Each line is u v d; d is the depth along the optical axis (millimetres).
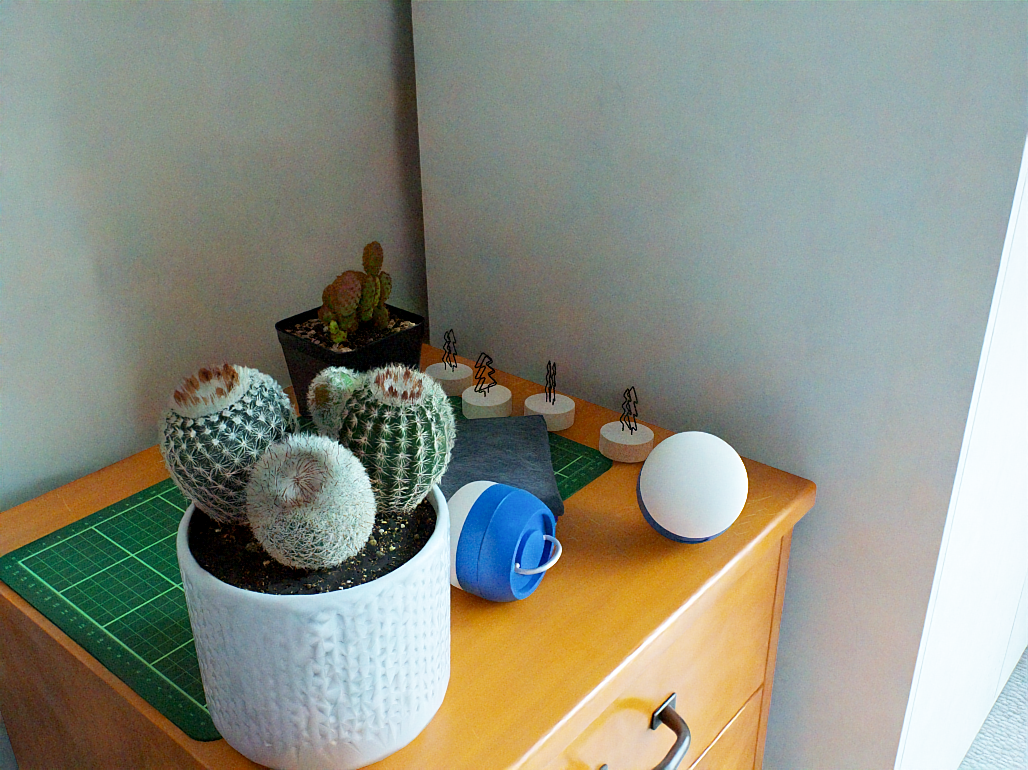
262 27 796
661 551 646
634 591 610
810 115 669
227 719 481
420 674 484
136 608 598
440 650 499
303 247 889
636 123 759
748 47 680
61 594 611
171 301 801
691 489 611
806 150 679
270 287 873
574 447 763
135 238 762
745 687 757
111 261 752
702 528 612
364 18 871
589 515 684
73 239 724
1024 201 626
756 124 696
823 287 706
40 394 738
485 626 583
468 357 974
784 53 666
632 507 692
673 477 614
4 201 680
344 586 451
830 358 722
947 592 781
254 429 462
